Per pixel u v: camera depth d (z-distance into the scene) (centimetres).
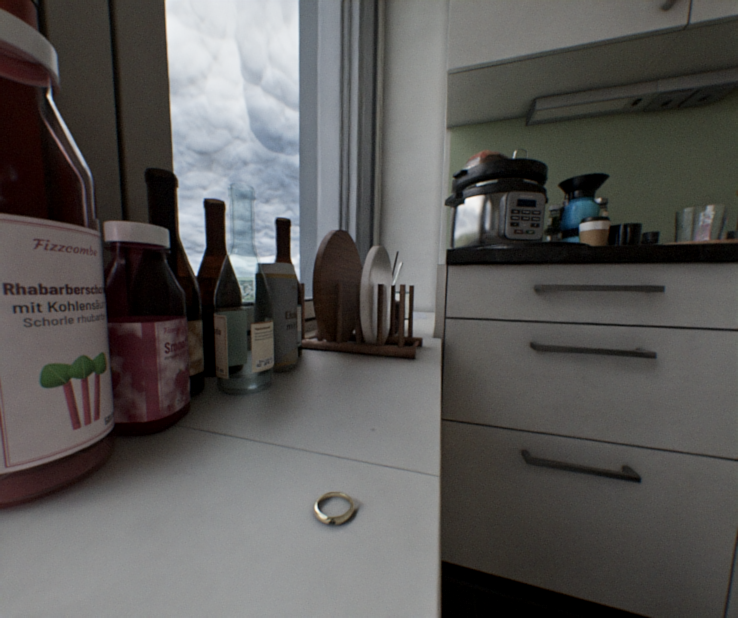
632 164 104.3
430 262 147.2
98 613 9.9
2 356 13.5
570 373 61.0
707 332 53.9
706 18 71.6
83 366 16.0
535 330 62.1
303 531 13.3
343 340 56.3
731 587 56.5
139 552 12.1
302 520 14.0
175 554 12.1
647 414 57.8
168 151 35.1
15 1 18.7
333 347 50.6
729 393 53.8
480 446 67.7
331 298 49.7
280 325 37.2
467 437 68.3
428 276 148.1
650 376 57.1
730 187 97.4
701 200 99.8
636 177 104.3
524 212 81.0
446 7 134.6
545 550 65.7
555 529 64.6
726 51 80.7
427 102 140.7
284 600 10.4
